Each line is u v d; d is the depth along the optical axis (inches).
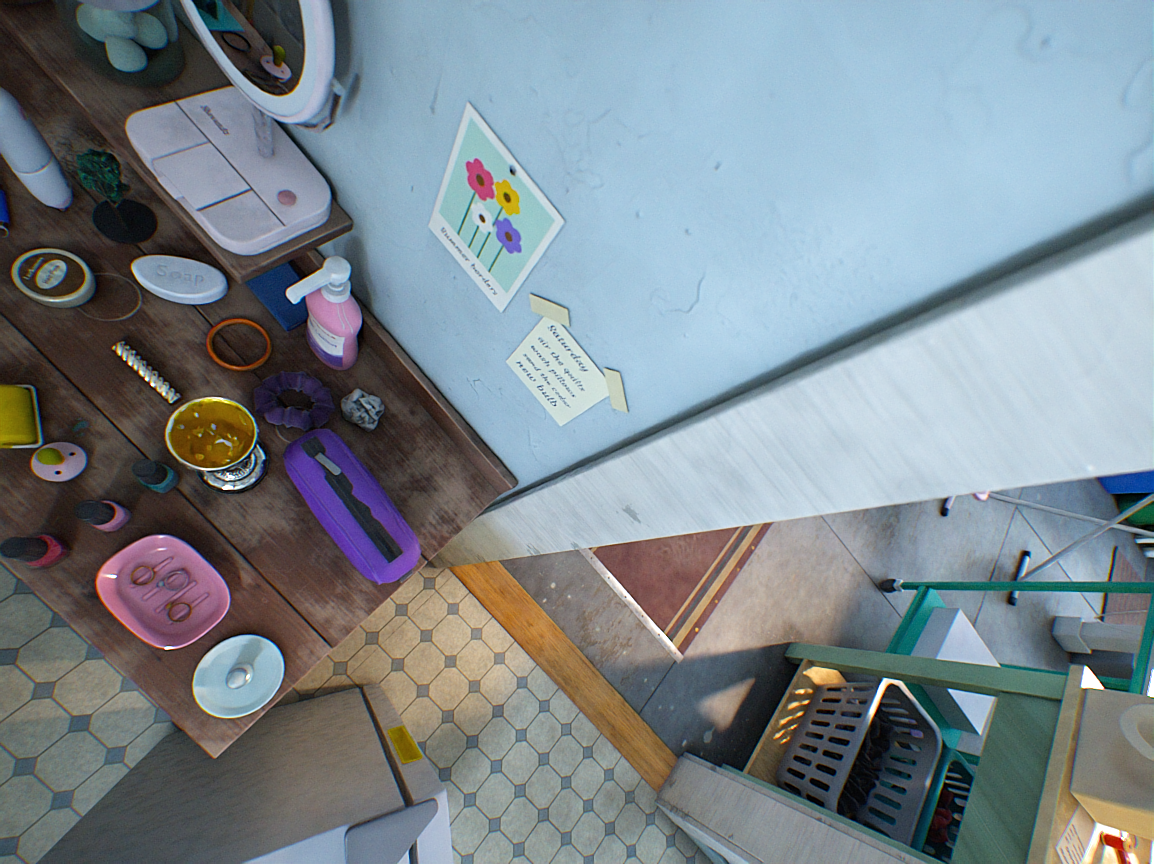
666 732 68.34
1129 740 42.03
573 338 18.00
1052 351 8.60
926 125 8.46
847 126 9.15
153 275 24.93
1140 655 57.29
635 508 21.09
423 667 57.56
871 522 95.52
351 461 24.32
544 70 12.29
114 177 22.79
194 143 19.75
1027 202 8.27
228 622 24.02
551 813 59.82
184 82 21.16
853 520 93.51
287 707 49.68
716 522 18.01
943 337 9.54
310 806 26.63
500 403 24.87
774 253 11.48
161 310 25.72
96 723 45.35
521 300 18.64
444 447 30.36
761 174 10.60
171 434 20.21
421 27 13.85
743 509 16.59
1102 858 44.85
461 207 17.40
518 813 58.30
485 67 13.32
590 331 17.25
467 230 17.98
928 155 8.68
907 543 98.62
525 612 63.79
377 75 16.12
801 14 8.60
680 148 11.35
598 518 23.91
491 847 56.35
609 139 12.33
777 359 13.18
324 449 23.68
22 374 22.91
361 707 45.26
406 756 33.03
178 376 25.39
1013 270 8.92
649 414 18.00
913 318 10.28
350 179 20.98
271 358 27.40
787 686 78.61
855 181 9.60
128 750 45.83
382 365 29.87
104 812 30.61
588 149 12.88
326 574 26.21
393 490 28.57
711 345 14.30
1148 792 41.85
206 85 21.51
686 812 60.52
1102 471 9.25
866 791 65.06
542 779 60.26
